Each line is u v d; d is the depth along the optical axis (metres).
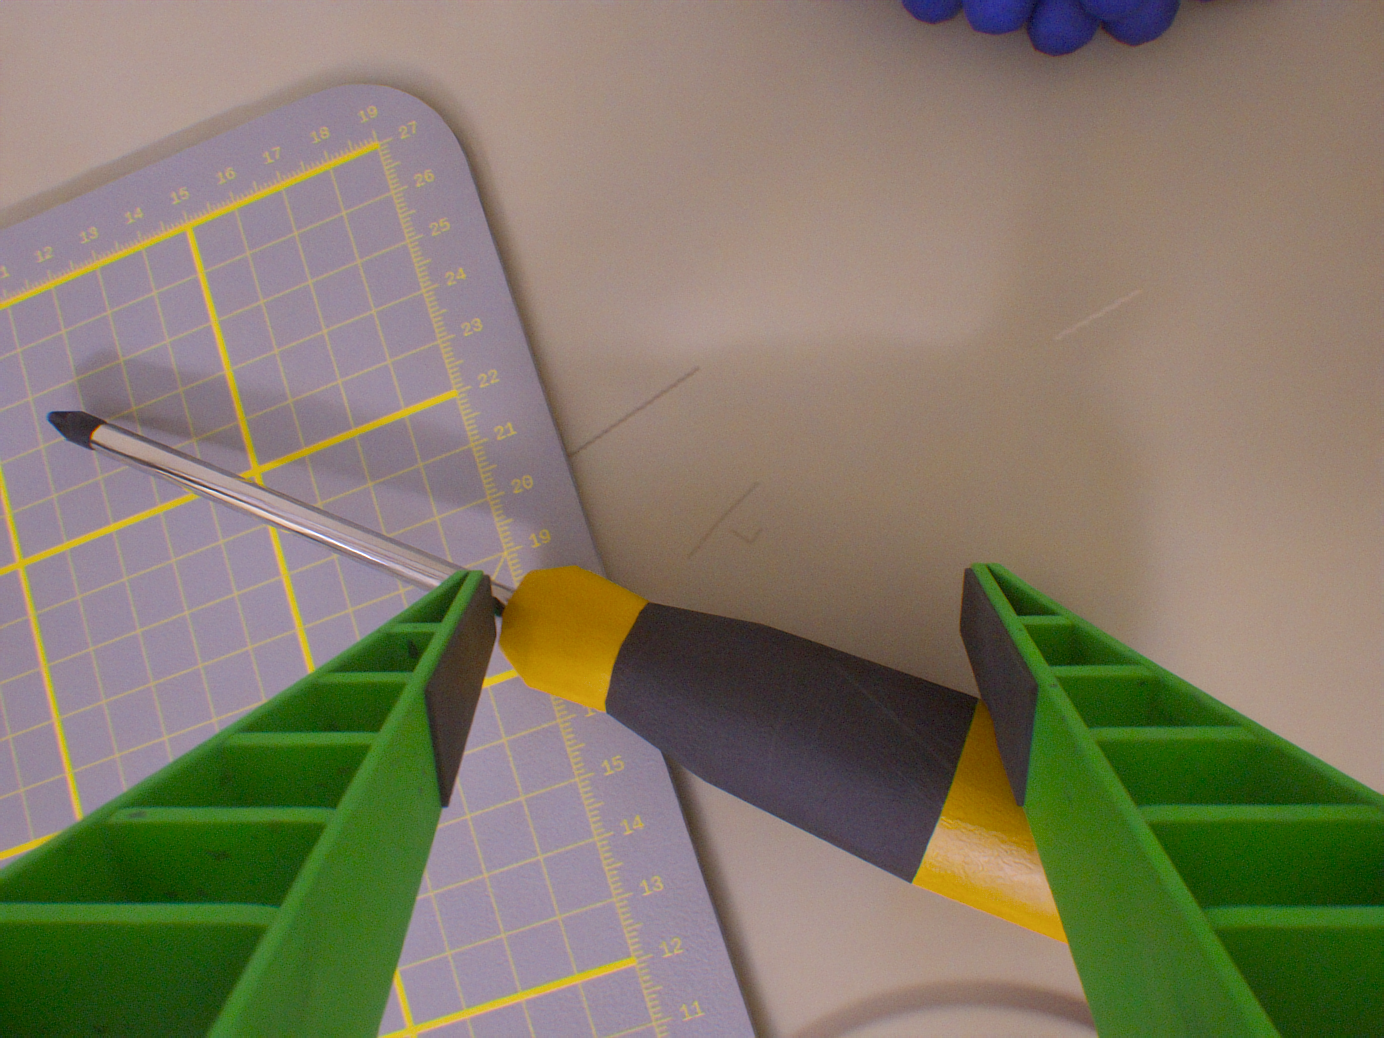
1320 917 0.089
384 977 0.115
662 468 0.187
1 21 0.222
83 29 0.218
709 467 0.185
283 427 0.196
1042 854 0.128
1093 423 0.175
